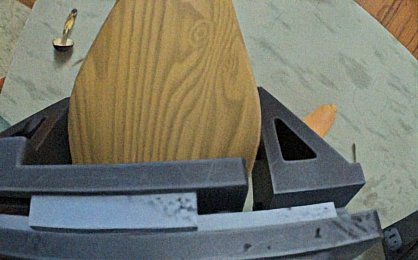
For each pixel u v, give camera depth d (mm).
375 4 1202
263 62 458
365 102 460
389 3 1189
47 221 68
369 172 497
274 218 77
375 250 550
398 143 475
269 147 109
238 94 97
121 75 92
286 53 450
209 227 75
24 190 70
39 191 70
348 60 443
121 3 82
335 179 102
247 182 74
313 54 446
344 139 483
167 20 85
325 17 426
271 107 121
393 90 448
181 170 75
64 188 71
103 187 72
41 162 88
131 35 86
